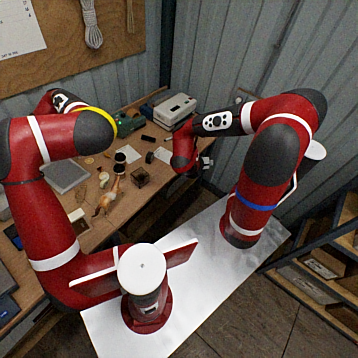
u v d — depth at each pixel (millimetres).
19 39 846
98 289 412
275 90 1265
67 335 1414
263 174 406
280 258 1478
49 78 1026
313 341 1553
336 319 1556
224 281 900
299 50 1076
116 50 1233
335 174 1361
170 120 1402
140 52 1420
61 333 1417
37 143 408
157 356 726
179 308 820
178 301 834
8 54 845
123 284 318
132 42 1290
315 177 1444
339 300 1428
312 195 1565
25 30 844
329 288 1322
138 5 1184
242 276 922
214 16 1238
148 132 1465
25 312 782
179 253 425
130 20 1129
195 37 1392
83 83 1197
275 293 1731
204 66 1471
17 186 399
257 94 1363
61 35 962
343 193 1281
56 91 664
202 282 887
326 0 901
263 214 496
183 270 908
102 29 1098
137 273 327
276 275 1705
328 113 1165
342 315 1483
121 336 748
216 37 1312
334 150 1265
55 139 418
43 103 724
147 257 343
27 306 781
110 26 1123
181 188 2019
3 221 953
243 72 1319
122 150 1326
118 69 1354
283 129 360
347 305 1442
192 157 754
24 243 446
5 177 394
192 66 1523
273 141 367
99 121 467
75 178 1141
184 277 891
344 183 1347
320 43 1020
